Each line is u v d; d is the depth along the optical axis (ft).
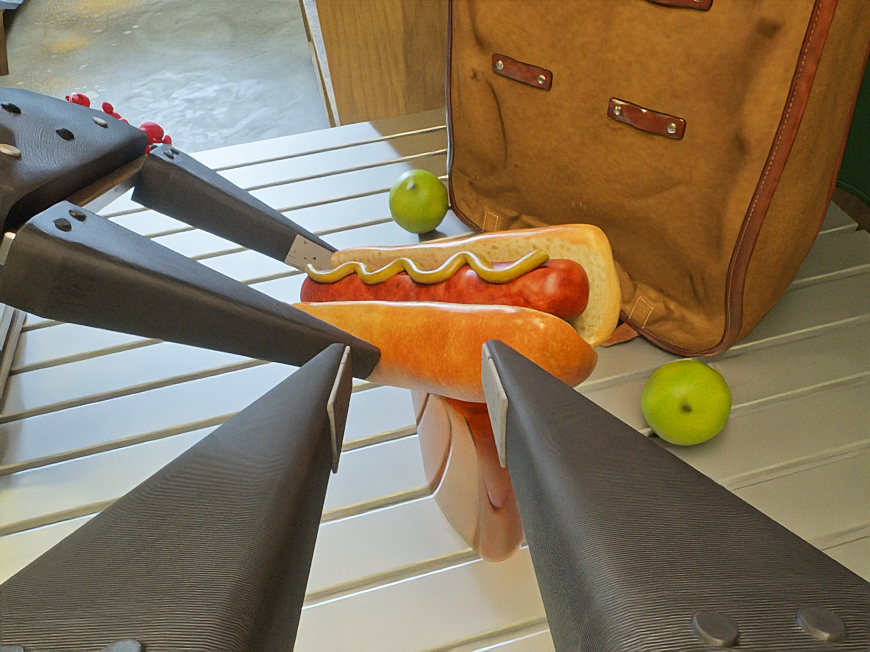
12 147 0.630
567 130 1.700
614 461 0.327
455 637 1.396
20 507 1.677
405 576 1.533
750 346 1.916
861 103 2.176
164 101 8.973
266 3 11.256
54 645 0.210
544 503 0.307
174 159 0.938
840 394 1.766
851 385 1.831
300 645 1.404
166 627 0.217
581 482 0.308
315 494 0.354
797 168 1.455
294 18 10.723
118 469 1.738
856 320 1.961
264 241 0.974
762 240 1.561
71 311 0.575
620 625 0.221
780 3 1.215
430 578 1.487
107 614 0.223
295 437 0.360
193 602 0.229
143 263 0.600
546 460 0.334
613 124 1.587
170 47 10.215
